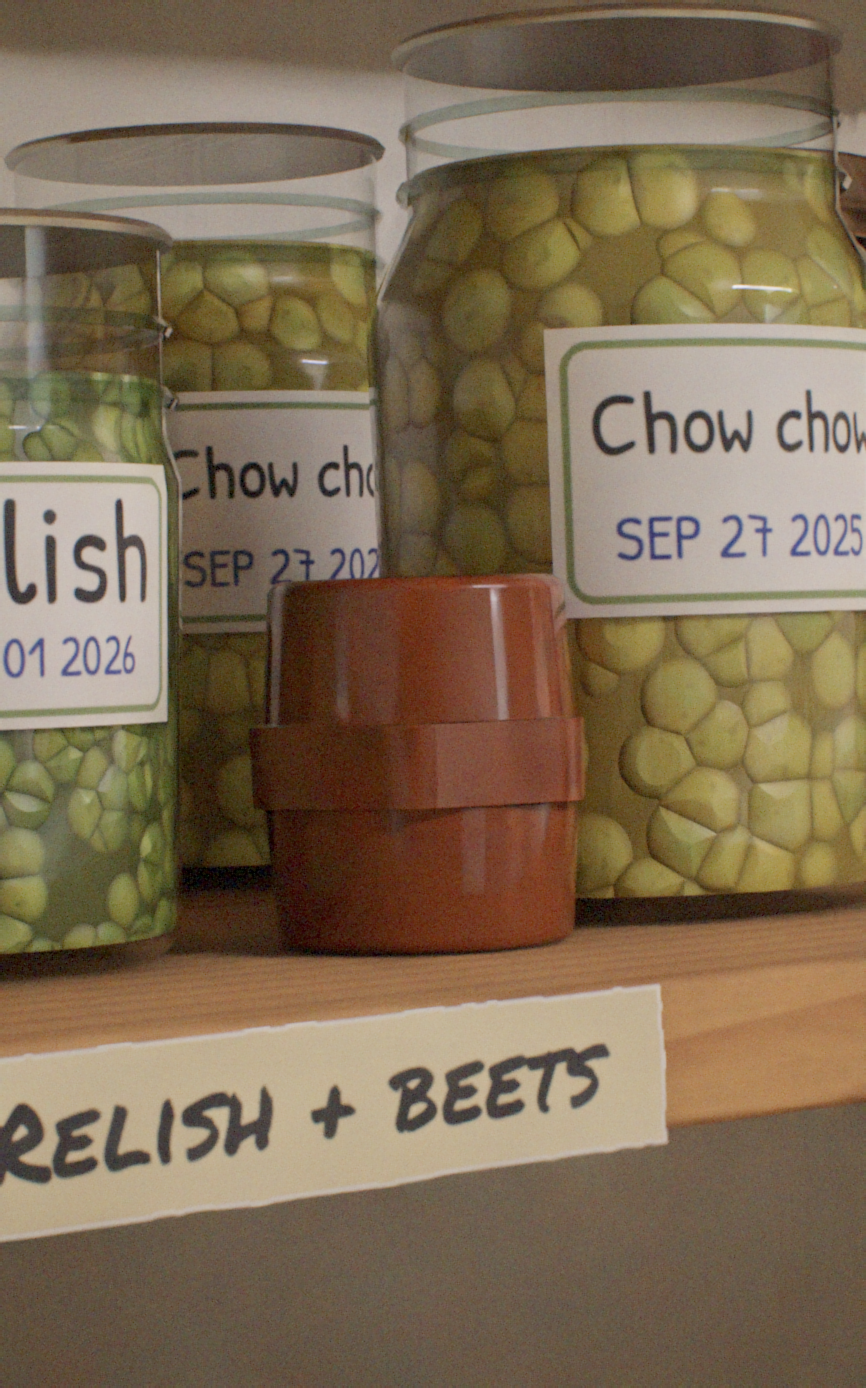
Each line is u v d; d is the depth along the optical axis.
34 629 0.439
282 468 0.604
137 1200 0.387
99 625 0.445
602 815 0.503
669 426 0.500
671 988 0.431
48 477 0.440
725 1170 0.819
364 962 0.462
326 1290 0.757
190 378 0.601
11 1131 0.378
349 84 0.764
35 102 0.720
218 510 0.602
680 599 0.501
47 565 0.440
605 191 0.507
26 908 0.440
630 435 0.500
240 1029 0.396
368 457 0.615
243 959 0.471
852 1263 0.841
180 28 0.740
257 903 0.579
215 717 0.603
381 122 0.768
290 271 0.613
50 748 0.441
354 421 0.612
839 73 0.843
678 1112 0.431
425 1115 0.409
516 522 0.505
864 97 0.847
